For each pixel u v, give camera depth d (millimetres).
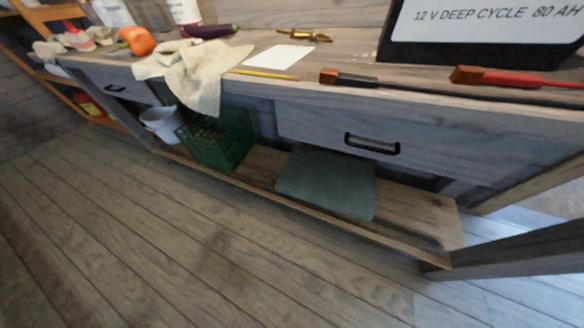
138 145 1643
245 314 723
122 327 726
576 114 173
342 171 844
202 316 730
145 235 1004
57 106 1816
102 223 1082
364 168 851
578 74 229
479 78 221
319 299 738
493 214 924
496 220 906
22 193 1322
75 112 1946
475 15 231
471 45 253
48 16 864
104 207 1168
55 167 1511
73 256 952
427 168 316
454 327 649
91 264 915
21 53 1546
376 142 322
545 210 919
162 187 1250
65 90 1836
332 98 269
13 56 1441
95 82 703
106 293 817
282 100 318
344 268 810
